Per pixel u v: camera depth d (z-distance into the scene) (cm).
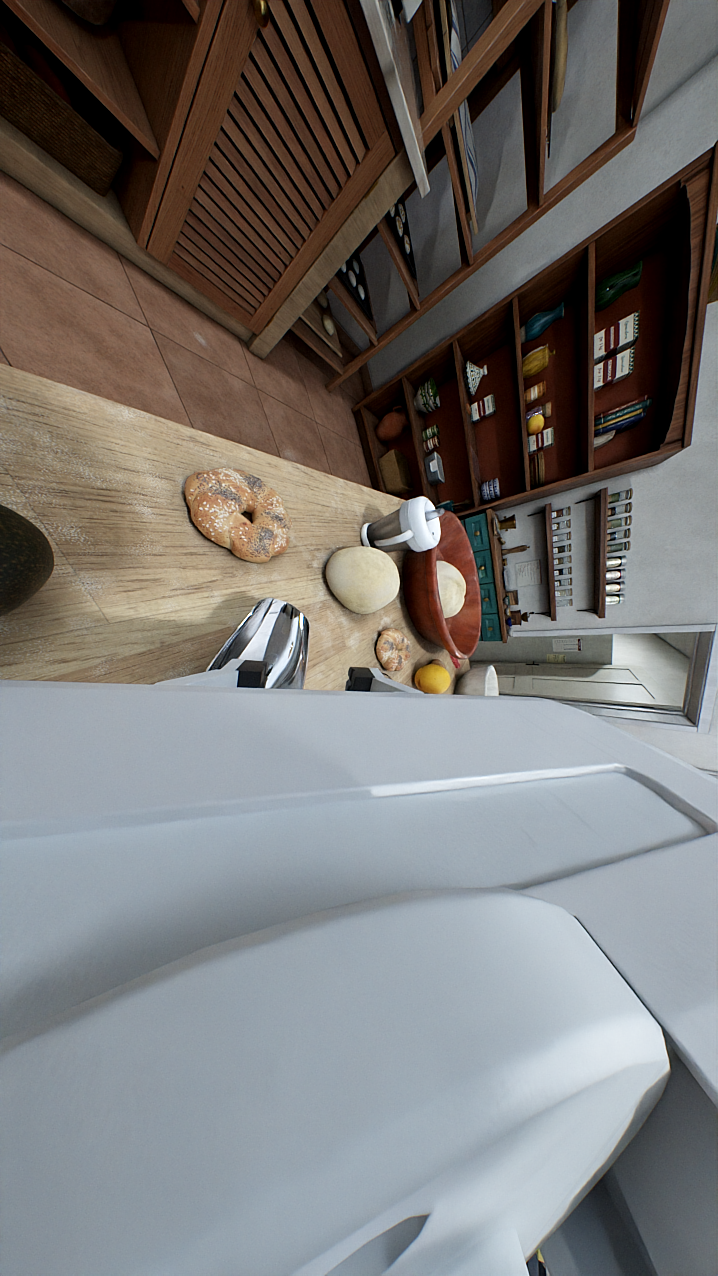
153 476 17.2
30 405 13.0
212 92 54.9
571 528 168.8
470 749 5.1
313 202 74.0
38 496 13.1
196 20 48.2
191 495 17.9
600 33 83.9
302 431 137.6
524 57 82.6
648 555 155.8
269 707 5.4
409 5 55.2
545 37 61.3
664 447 117.2
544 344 141.0
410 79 63.4
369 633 38.3
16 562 9.0
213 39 49.9
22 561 9.2
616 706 213.6
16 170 60.3
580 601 183.3
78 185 65.1
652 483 143.0
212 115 57.5
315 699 6.1
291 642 21.2
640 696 218.1
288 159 65.9
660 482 141.4
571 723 7.4
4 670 11.9
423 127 70.4
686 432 111.5
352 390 182.1
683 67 93.7
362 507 38.9
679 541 147.0
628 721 199.2
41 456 13.2
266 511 21.9
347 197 74.1
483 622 183.6
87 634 14.2
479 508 164.6
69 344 67.4
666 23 84.6
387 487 193.5
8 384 12.5
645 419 134.3
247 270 86.2
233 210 72.5
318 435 148.3
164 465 17.7
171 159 61.9
